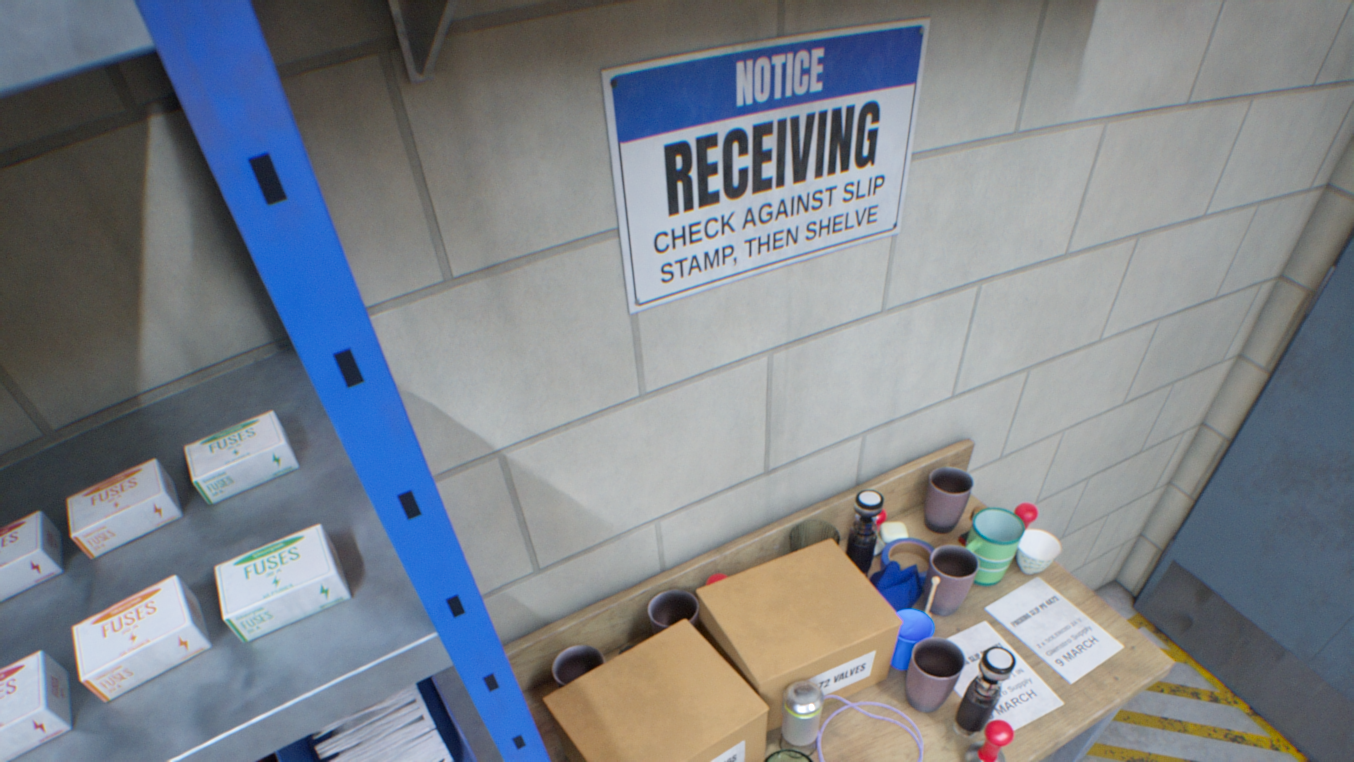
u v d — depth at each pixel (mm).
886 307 1006
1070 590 1247
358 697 440
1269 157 1174
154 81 457
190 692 422
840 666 1055
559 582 1071
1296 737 1971
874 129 787
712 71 656
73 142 456
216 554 488
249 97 213
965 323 1112
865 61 719
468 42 544
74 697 424
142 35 187
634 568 1134
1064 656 1167
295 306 269
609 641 1186
